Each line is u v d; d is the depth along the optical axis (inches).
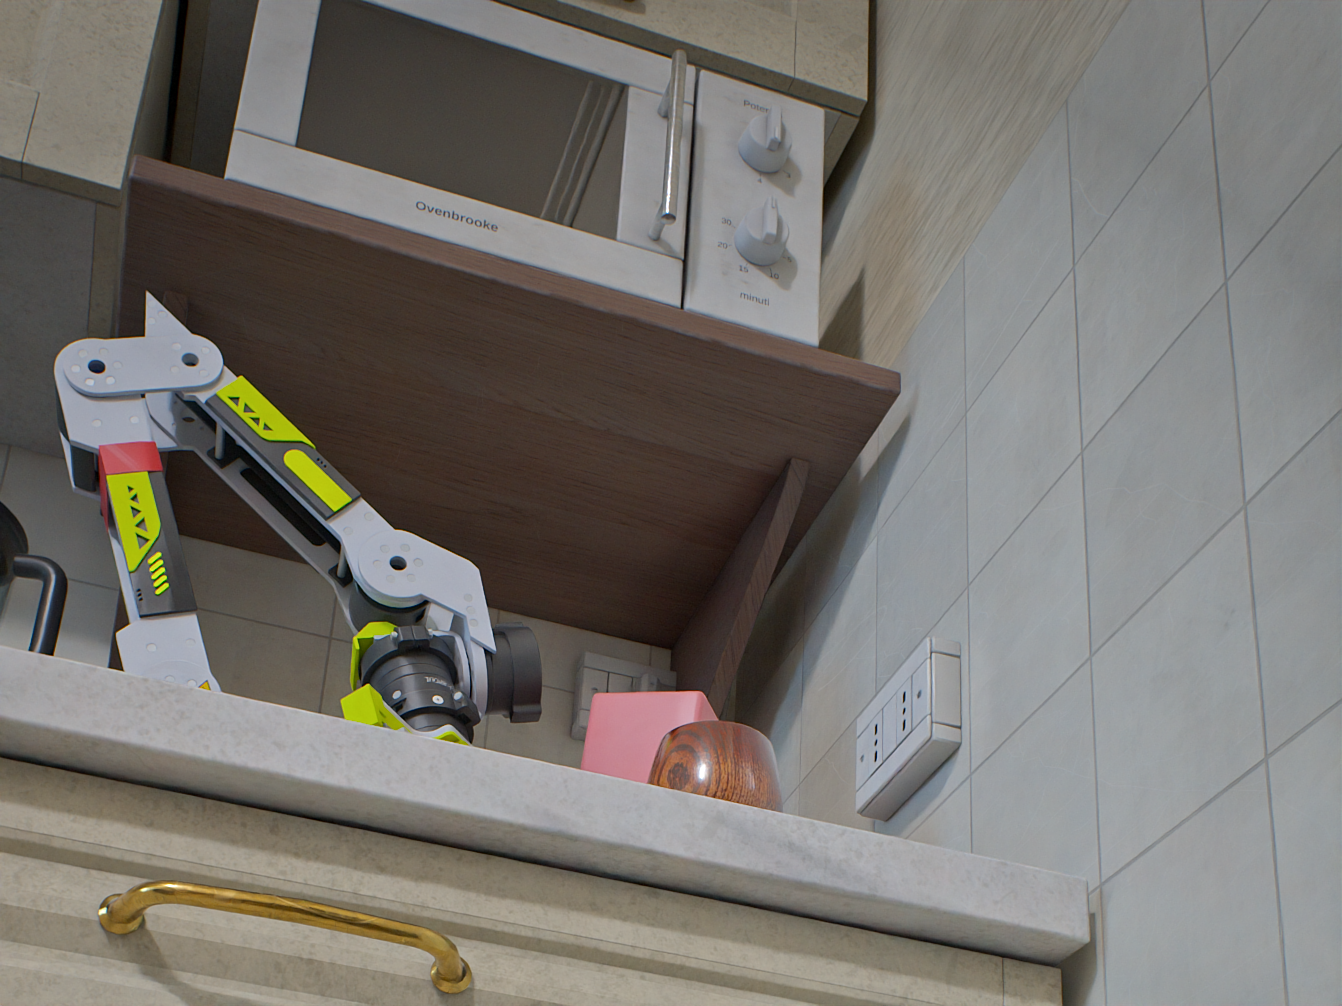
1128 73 45.89
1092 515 43.61
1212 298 39.92
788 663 63.77
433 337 54.54
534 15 57.21
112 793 34.91
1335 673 33.30
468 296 52.93
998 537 48.59
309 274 52.53
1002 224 52.06
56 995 33.20
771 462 58.74
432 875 36.35
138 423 49.21
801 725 61.30
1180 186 42.22
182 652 47.01
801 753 60.81
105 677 34.41
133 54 54.65
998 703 46.81
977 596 49.24
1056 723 43.53
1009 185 52.06
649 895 37.69
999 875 39.10
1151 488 41.07
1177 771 37.93
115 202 53.24
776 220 55.42
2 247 55.07
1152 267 42.86
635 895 37.59
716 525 61.86
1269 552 36.06
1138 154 44.57
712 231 56.23
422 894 36.13
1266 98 39.19
